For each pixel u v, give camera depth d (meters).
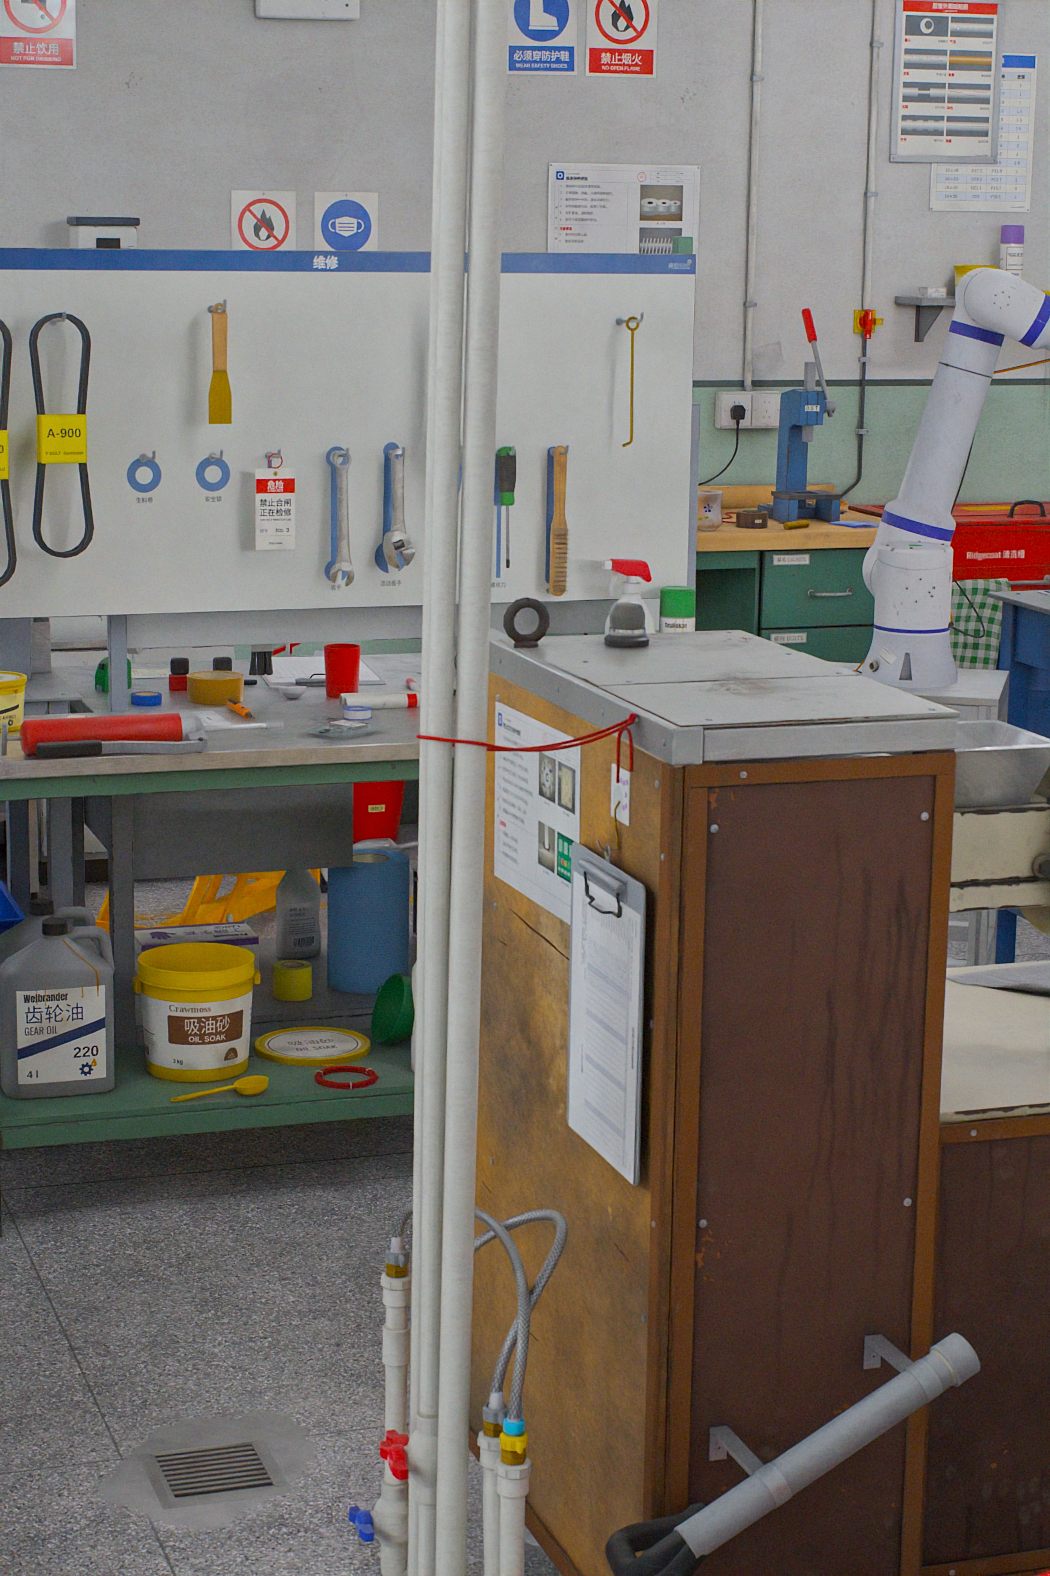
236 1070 4.939
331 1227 4.799
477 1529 3.721
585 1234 3.291
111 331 4.856
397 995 5.201
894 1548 3.223
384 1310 4.446
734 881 2.997
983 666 7.731
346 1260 4.652
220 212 7.389
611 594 5.160
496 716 3.504
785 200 7.872
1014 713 6.335
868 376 8.053
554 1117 3.376
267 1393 4.132
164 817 5.288
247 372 4.943
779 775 2.985
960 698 5.873
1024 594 6.304
